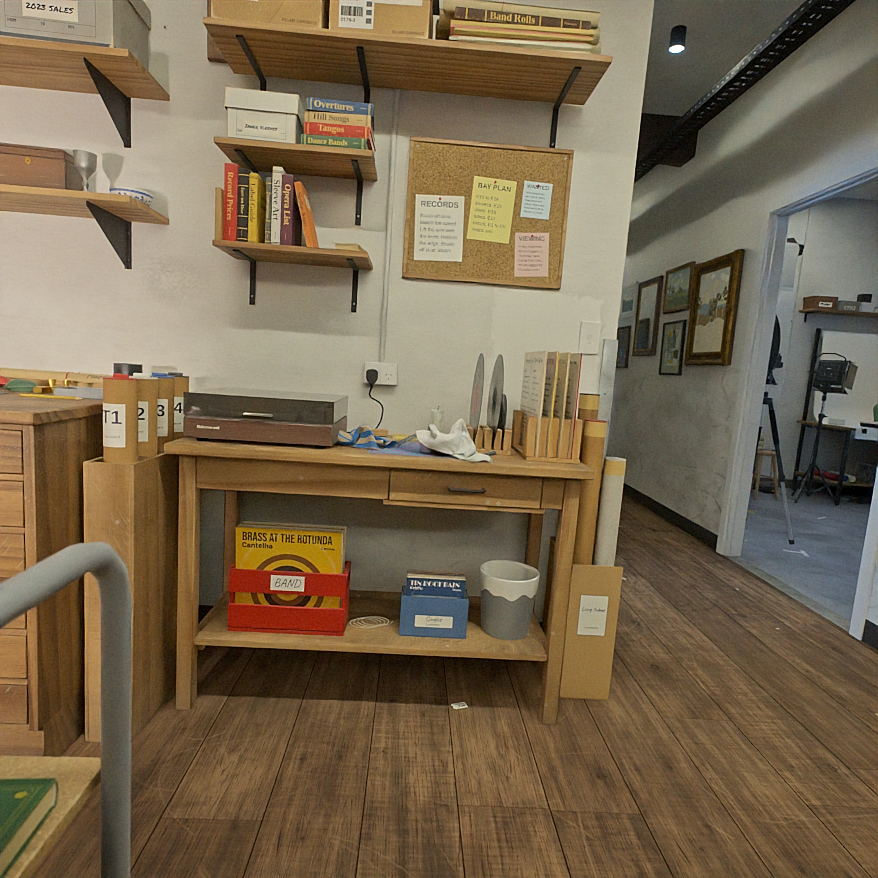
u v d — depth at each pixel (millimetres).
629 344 5393
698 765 1604
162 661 1694
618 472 1812
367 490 1628
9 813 453
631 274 5483
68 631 1444
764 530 4307
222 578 2153
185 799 1356
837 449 6208
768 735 1766
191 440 1631
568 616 1848
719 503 3692
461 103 1959
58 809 492
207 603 2164
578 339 2078
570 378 1739
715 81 3787
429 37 1727
